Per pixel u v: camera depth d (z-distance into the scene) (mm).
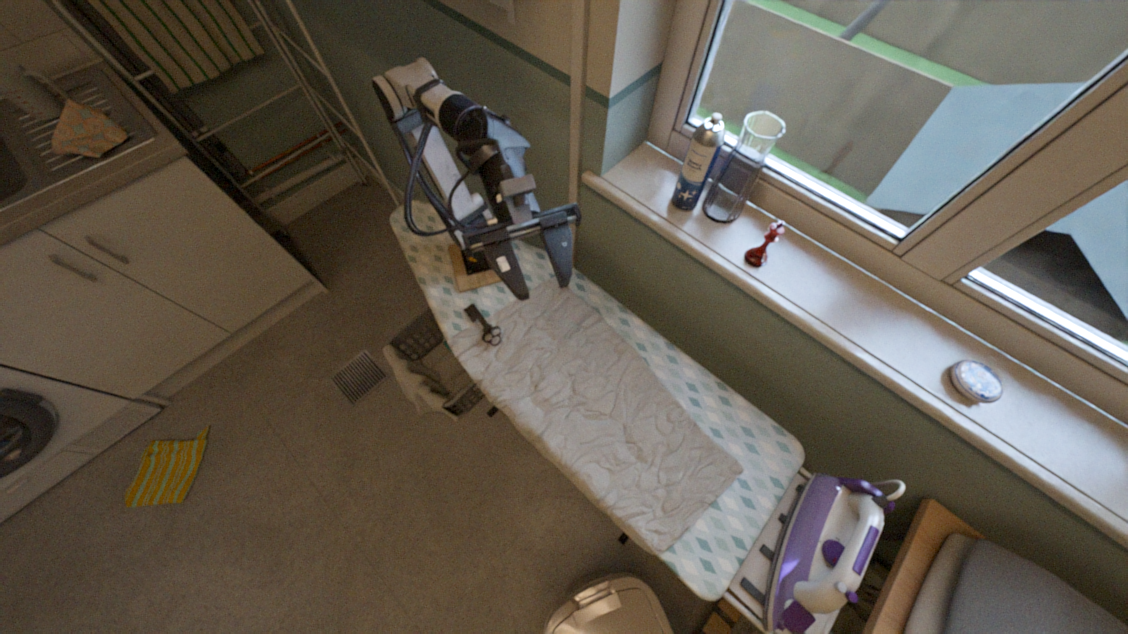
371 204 2235
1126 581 627
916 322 705
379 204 2236
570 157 869
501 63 845
